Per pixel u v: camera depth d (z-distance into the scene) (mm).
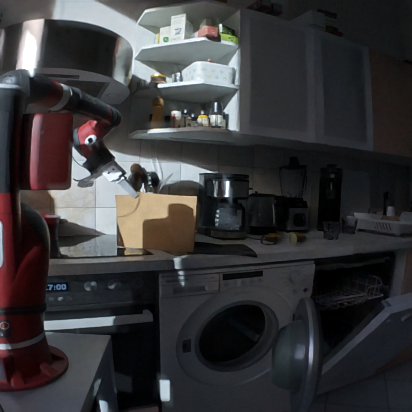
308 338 946
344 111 1656
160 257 1110
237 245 1373
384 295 1695
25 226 607
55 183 600
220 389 1249
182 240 1197
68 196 1540
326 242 1499
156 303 1144
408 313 1096
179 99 1625
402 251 1638
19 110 550
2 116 524
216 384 1251
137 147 1638
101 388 783
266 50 1446
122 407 1101
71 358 668
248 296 1261
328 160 2098
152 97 1586
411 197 2451
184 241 1196
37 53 983
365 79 1701
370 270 1786
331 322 1999
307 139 1579
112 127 1131
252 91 1440
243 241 1498
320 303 1678
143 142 1646
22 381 531
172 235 1203
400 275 1645
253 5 1403
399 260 1654
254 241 1503
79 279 1007
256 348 1383
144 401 1131
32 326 572
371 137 1749
